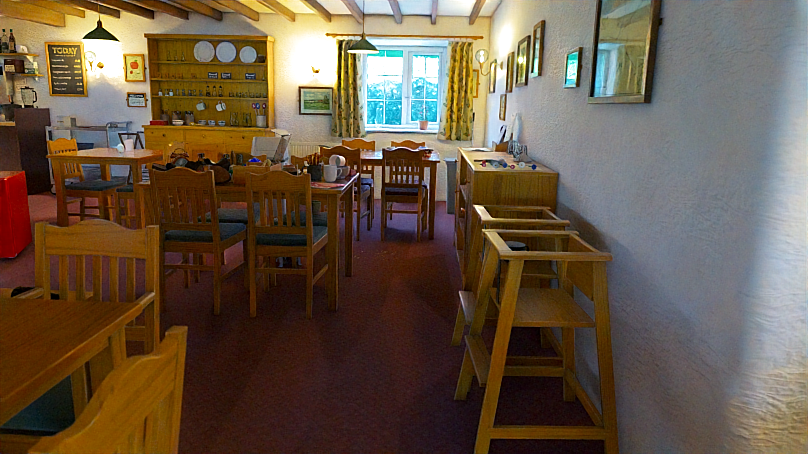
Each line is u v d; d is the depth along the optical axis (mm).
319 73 7058
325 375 2553
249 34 7008
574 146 2766
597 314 1853
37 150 7113
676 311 1603
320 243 3367
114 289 1717
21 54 6993
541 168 3242
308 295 3194
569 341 2293
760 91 1233
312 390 2417
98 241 1704
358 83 6918
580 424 2206
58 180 4720
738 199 1299
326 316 3256
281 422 2170
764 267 1226
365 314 3302
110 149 5283
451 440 2079
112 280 1715
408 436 2099
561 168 3015
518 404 2342
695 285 1493
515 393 2431
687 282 1540
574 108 2785
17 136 6769
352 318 3235
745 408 1290
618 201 2112
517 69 4503
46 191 7277
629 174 2010
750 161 1255
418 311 3370
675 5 1674
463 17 6843
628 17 2031
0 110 7352
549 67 3395
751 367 1270
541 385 2507
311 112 7144
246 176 3047
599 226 2328
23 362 1031
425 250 4788
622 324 2028
